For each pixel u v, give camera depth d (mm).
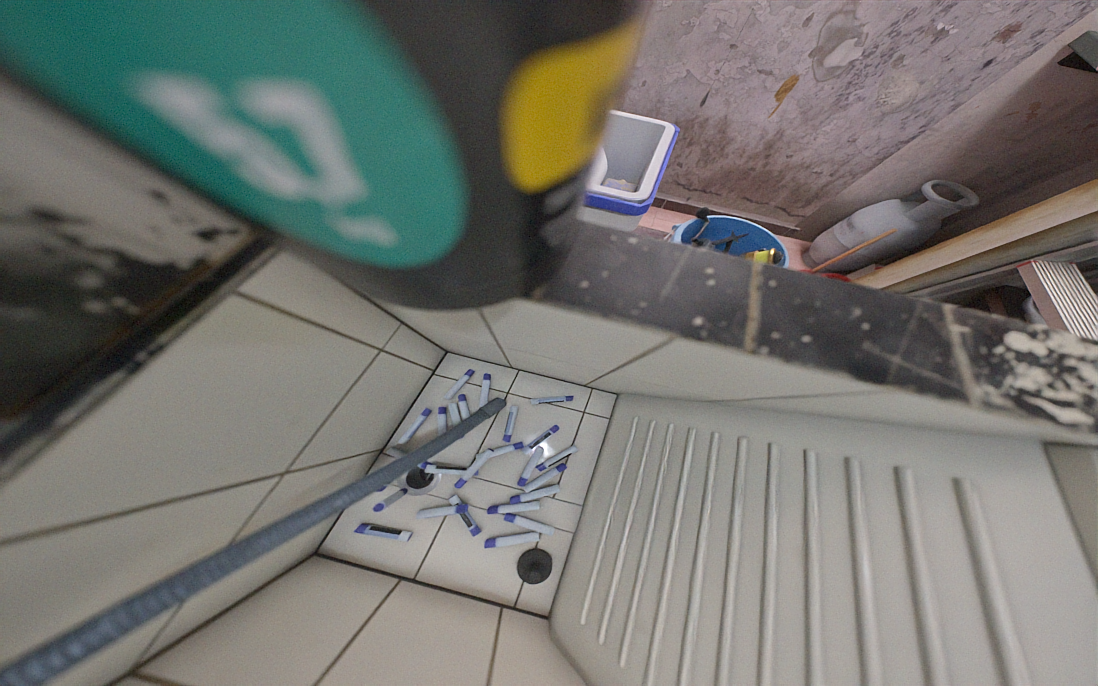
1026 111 839
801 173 1165
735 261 183
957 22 717
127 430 132
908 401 162
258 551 157
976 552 166
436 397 423
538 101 55
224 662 199
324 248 84
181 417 150
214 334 149
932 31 740
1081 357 170
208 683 185
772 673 190
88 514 131
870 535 196
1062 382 161
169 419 146
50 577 128
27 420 111
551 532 348
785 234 1476
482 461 366
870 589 183
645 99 1047
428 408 415
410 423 403
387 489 365
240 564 151
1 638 121
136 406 132
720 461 284
